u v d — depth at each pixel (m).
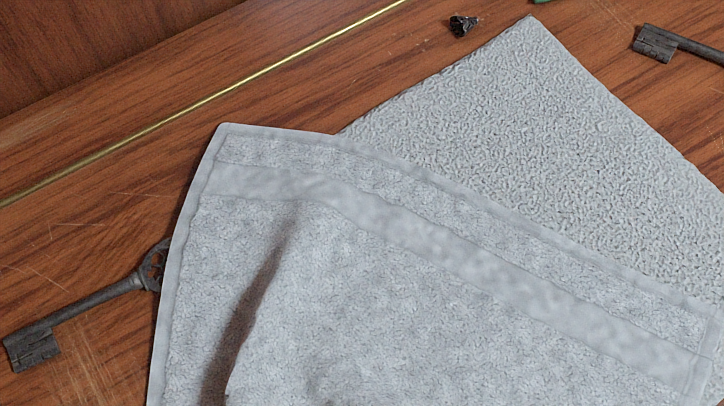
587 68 0.577
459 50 0.588
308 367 0.467
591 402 0.455
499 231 0.508
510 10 0.605
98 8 0.548
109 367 0.482
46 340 0.491
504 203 0.523
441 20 0.602
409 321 0.482
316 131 0.558
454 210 0.517
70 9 0.535
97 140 0.559
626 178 0.529
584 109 0.554
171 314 0.489
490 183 0.530
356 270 0.498
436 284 0.492
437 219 0.513
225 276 0.498
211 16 0.617
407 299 0.488
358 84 0.576
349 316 0.483
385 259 0.502
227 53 0.593
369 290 0.492
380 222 0.514
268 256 0.499
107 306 0.500
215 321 0.489
